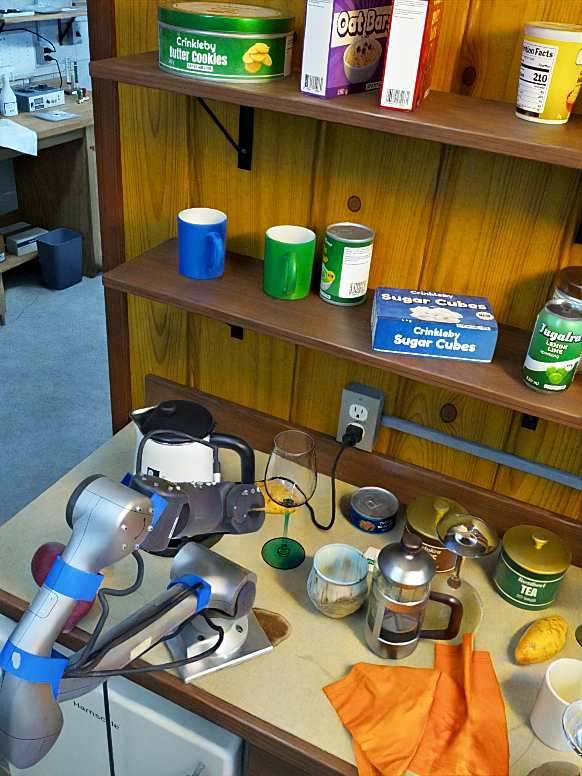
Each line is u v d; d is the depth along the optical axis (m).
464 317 1.053
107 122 1.311
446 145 1.087
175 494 0.822
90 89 4.480
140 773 1.202
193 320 1.453
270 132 1.199
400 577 1.012
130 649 0.872
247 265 1.284
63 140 3.686
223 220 1.215
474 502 1.324
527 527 1.231
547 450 1.238
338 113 0.914
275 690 1.041
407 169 1.128
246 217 1.291
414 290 1.118
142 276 1.213
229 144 1.241
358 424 1.335
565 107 0.910
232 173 1.264
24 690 0.709
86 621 1.116
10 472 2.761
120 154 1.345
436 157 1.100
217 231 1.180
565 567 1.162
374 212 1.182
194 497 0.880
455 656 1.110
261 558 1.252
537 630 1.104
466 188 1.102
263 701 1.025
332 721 1.007
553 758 0.986
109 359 1.585
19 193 4.176
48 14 3.790
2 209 4.129
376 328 1.038
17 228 4.104
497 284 1.147
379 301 1.077
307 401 1.414
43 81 4.103
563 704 0.950
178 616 0.950
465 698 1.049
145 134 1.305
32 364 3.406
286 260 1.139
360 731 0.981
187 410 1.211
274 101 0.944
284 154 1.206
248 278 1.238
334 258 1.141
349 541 1.302
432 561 1.041
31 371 3.355
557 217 1.064
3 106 3.634
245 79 0.992
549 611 1.201
